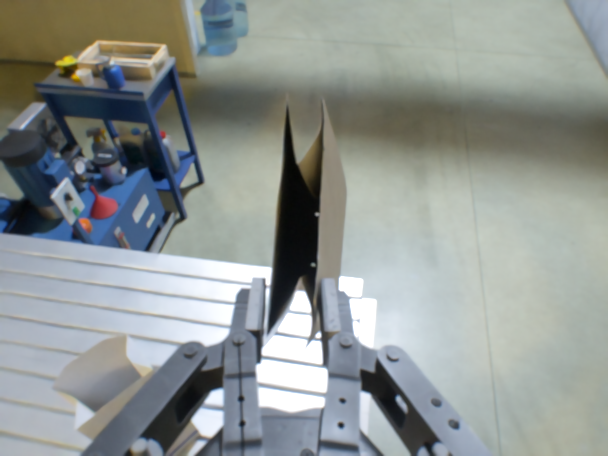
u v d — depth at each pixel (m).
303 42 3.586
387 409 0.166
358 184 2.426
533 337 1.787
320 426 0.139
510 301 1.903
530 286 1.952
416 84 3.112
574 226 2.184
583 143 2.625
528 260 2.049
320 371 0.791
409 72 3.226
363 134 2.731
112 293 0.914
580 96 2.967
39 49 3.307
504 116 2.828
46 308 0.893
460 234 2.166
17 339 0.847
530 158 2.542
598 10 3.361
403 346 1.775
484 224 2.207
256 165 2.555
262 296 0.191
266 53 3.473
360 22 3.817
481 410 1.598
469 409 1.601
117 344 0.535
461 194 2.355
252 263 2.076
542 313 1.860
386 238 2.160
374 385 0.167
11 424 0.739
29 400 0.766
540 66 3.248
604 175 2.431
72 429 0.732
